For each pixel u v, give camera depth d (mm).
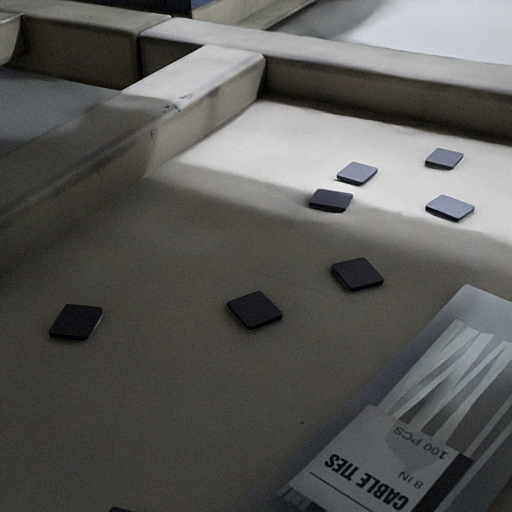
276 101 781
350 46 794
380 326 469
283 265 528
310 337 462
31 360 449
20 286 513
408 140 696
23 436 398
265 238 558
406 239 553
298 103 776
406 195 609
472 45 1353
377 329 467
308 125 729
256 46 800
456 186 620
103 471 377
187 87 703
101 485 370
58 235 564
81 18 900
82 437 397
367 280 504
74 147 598
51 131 625
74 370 441
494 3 1578
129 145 614
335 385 426
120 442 393
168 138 661
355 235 559
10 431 401
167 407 414
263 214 588
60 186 554
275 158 670
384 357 445
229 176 642
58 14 917
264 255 539
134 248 550
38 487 370
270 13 1366
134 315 483
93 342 462
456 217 570
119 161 607
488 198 602
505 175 635
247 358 447
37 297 502
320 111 757
